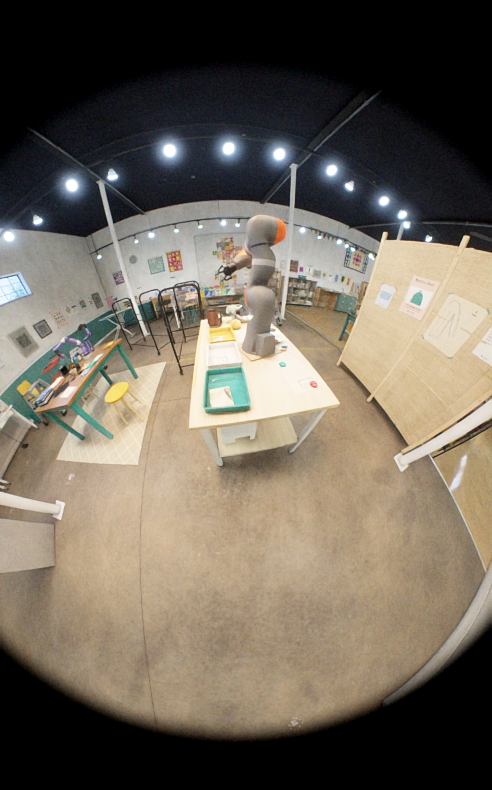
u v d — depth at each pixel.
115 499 0.937
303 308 5.087
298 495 0.996
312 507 0.909
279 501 0.982
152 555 0.663
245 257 0.751
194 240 3.295
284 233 0.440
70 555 0.455
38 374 1.693
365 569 0.451
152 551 0.686
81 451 1.229
